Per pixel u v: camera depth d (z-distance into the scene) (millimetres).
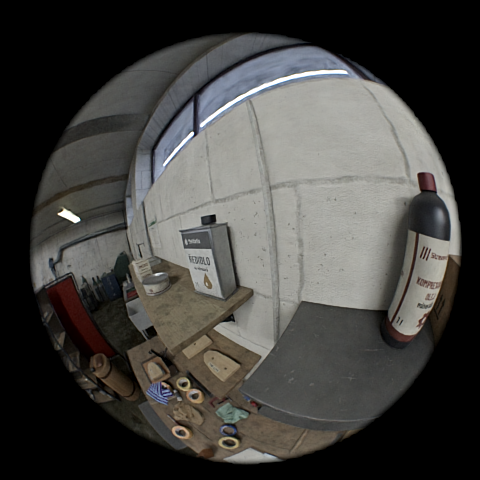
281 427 219
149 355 798
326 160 164
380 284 151
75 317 545
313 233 218
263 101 173
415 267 61
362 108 69
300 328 189
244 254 332
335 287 212
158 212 659
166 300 318
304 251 238
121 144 794
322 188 186
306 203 211
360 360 87
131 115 463
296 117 158
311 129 154
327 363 110
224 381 316
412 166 55
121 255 3010
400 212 105
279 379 108
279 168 219
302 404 64
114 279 3139
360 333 131
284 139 192
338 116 111
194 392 517
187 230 297
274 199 246
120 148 851
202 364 392
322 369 104
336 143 140
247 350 462
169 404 355
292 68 331
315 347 143
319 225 208
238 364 381
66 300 470
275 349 159
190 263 326
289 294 282
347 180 154
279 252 272
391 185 104
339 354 115
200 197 381
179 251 578
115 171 1270
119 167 1241
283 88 133
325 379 87
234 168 279
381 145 87
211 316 253
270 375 117
